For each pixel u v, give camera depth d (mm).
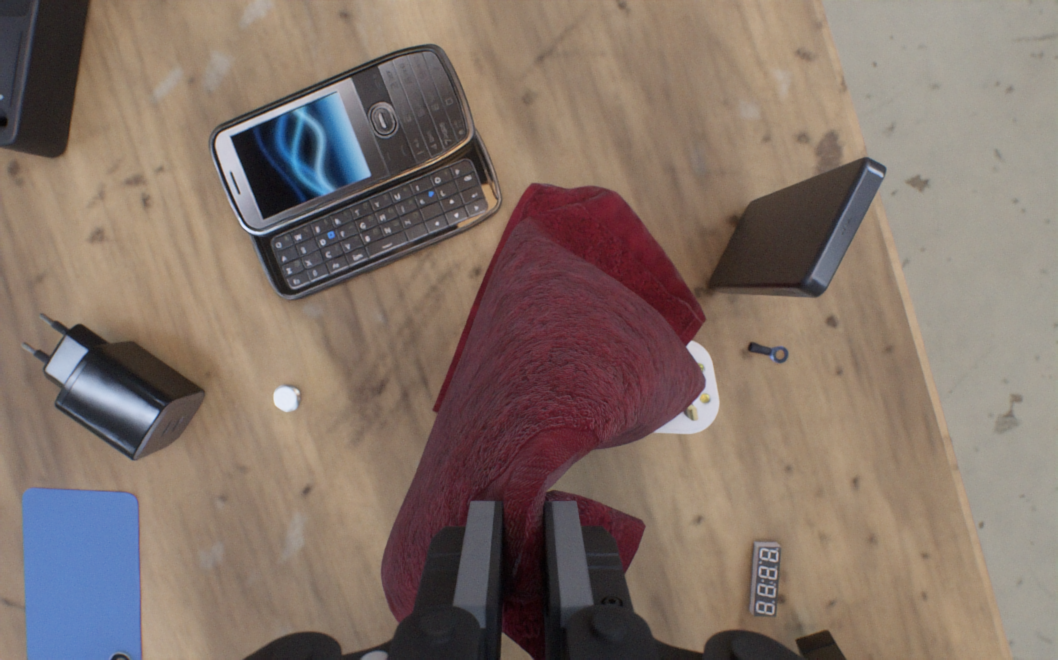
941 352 1056
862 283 354
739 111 349
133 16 347
